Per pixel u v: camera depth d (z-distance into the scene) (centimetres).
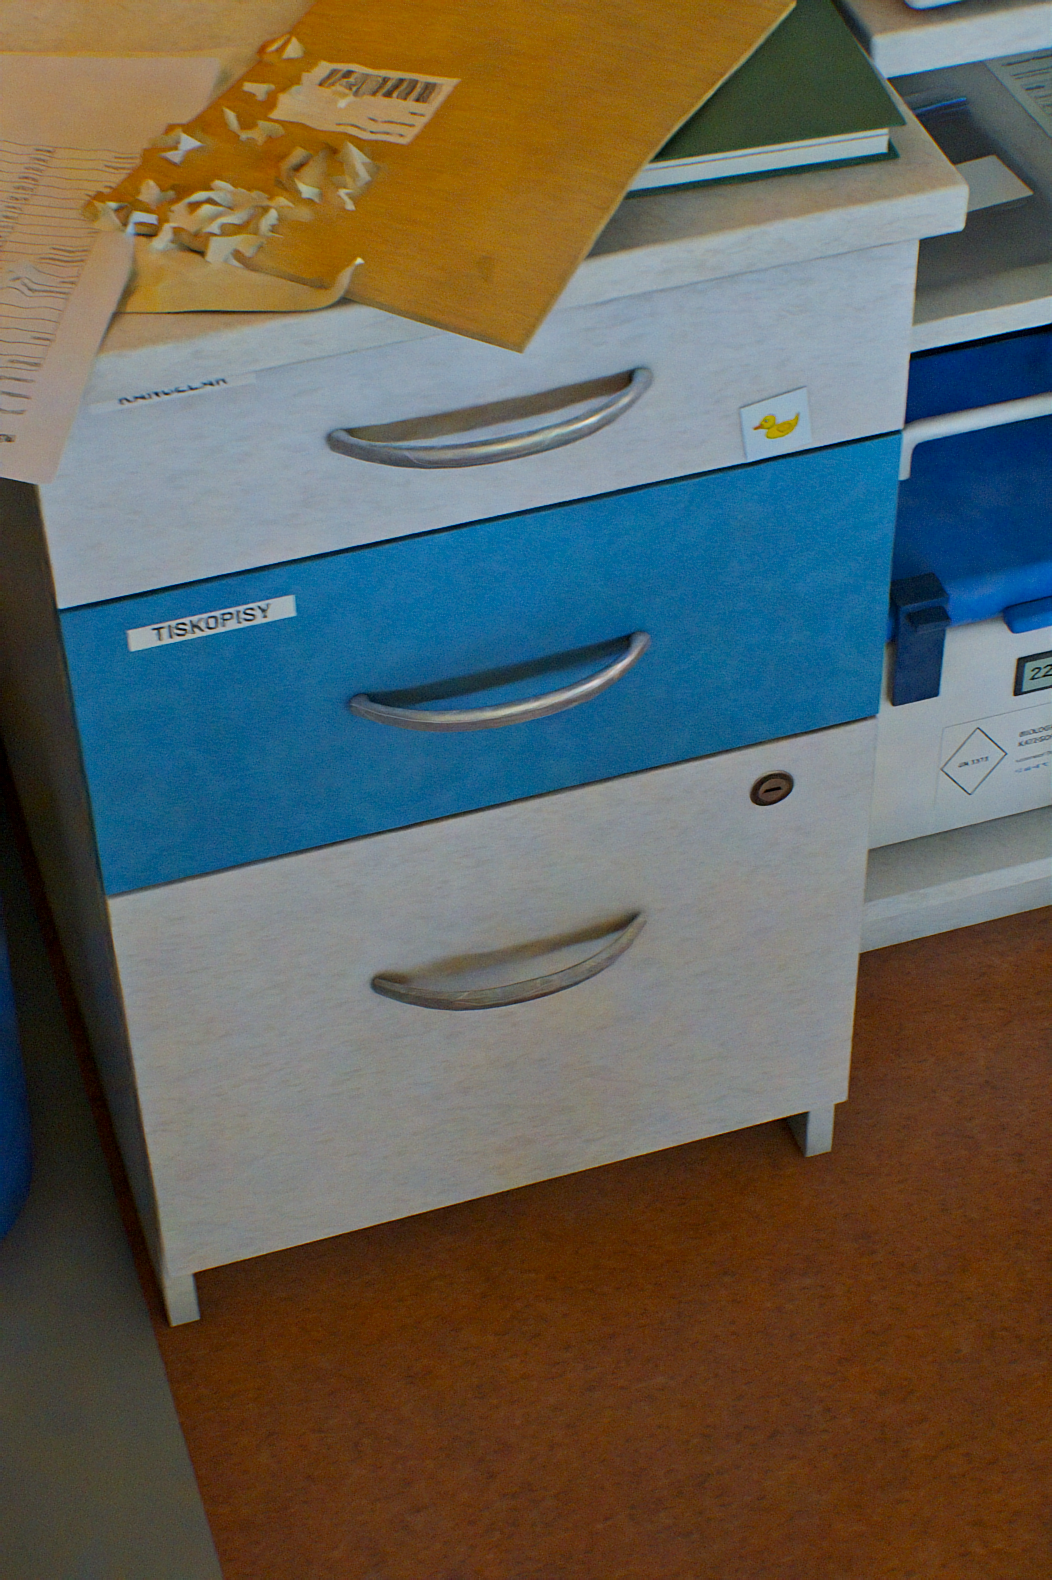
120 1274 185.3
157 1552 171.4
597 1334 181.9
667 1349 181.1
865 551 154.6
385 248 132.3
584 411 142.8
